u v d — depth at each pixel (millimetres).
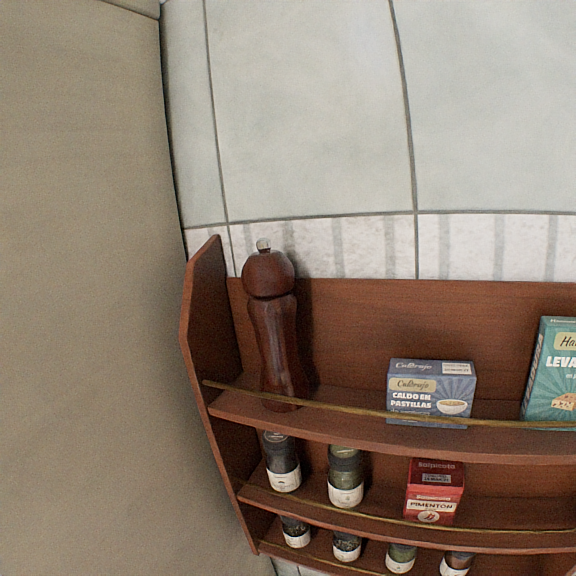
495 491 308
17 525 164
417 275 286
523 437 223
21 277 200
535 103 195
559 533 227
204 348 335
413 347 301
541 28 167
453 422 227
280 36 260
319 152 285
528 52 181
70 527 211
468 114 222
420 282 279
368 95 251
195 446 393
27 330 204
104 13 227
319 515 341
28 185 199
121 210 291
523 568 296
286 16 250
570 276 223
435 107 232
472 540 263
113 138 272
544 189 214
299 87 271
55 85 203
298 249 326
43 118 201
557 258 225
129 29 261
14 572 145
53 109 208
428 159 249
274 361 305
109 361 281
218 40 284
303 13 243
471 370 245
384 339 311
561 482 267
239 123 307
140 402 314
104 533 245
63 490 215
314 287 325
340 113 266
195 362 321
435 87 226
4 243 185
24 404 196
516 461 209
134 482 294
